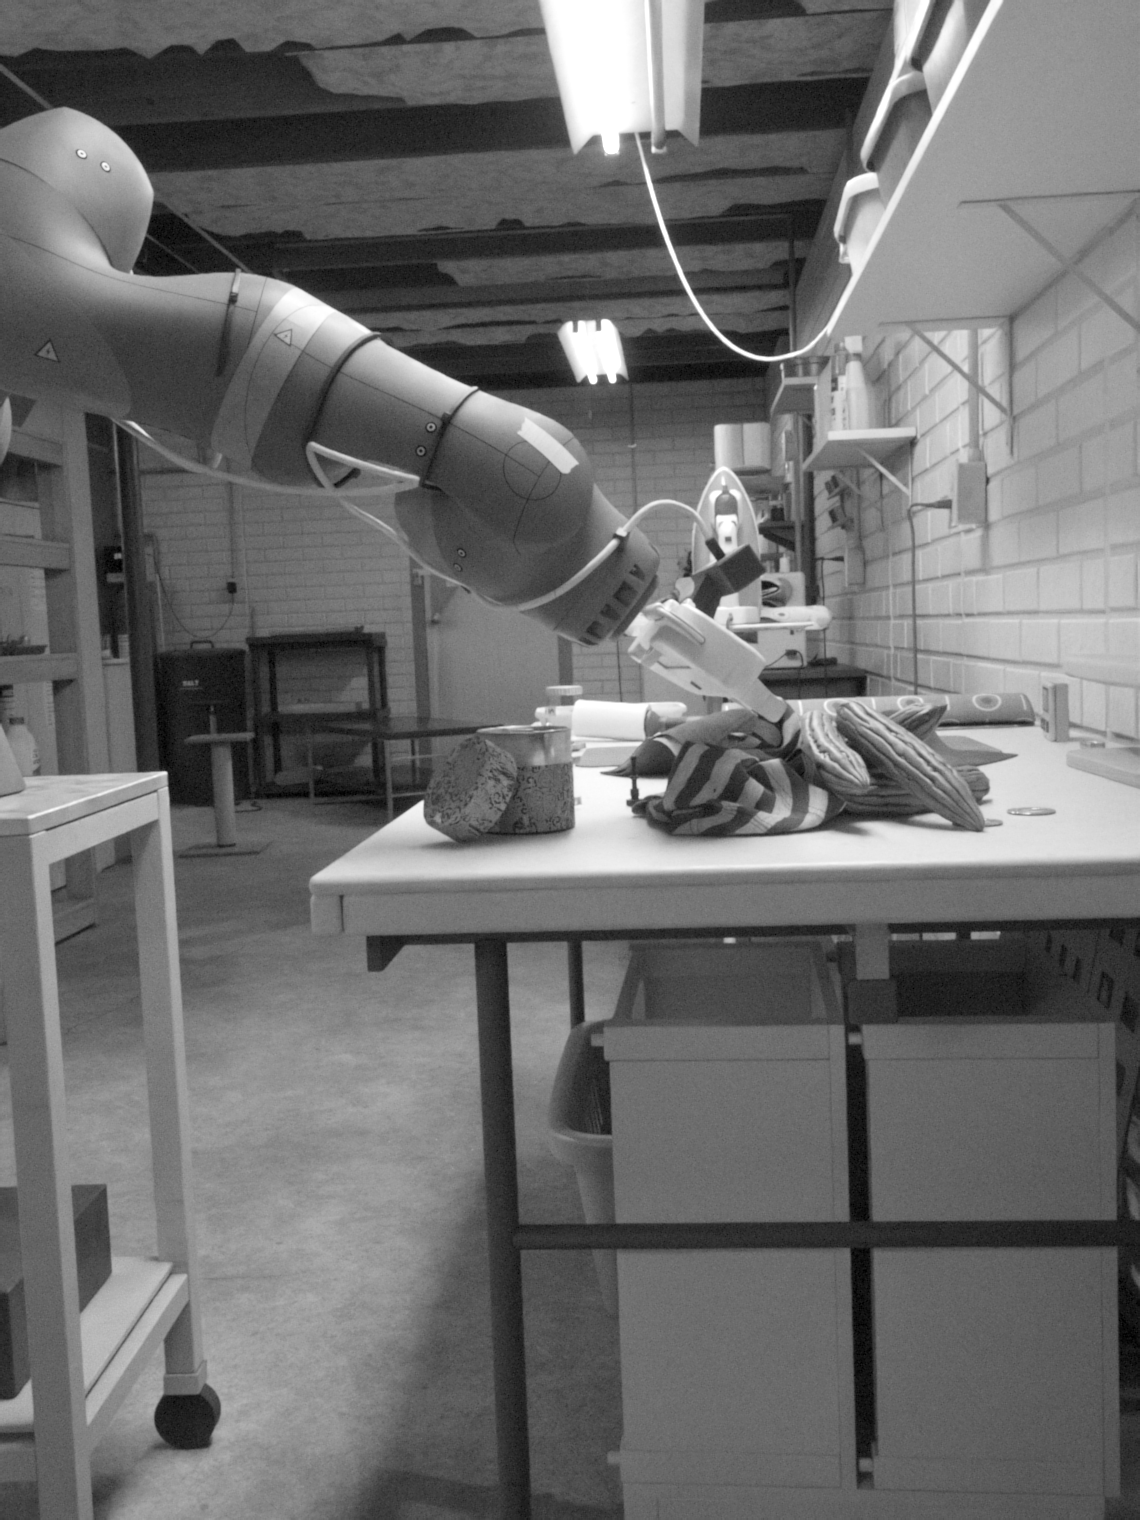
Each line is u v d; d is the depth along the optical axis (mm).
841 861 946
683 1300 1167
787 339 6995
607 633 1098
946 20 1405
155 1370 1804
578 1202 2272
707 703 3203
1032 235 1613
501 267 5604
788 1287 1156
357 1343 1850
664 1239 1087
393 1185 2373
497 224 5052
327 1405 1705
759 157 4400
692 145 4289
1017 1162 1128
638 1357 1175
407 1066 3020
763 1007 1438
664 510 8246
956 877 938
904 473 3321
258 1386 1755
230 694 8056
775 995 1435
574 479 1040
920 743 1106
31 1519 1509
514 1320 1100
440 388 1031
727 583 1073
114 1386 1369
